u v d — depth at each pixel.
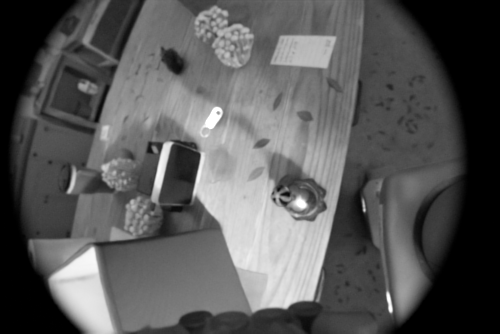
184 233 0.361
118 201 0.683
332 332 0.068
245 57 0.495
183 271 0.308
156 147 0.435
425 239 0.215
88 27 2.068
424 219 0.236
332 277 1.087
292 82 0.454
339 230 1.122
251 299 0.403
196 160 0.509
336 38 0.422
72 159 2.216
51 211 2.076
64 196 2.188
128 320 0.201
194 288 0.306
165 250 0.303
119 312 0.199
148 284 0.248
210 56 0.598
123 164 0.559
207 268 0.355
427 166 0.249
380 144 1.099
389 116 1.099
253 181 0.454
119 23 2.854
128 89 0.794
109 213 0.698
